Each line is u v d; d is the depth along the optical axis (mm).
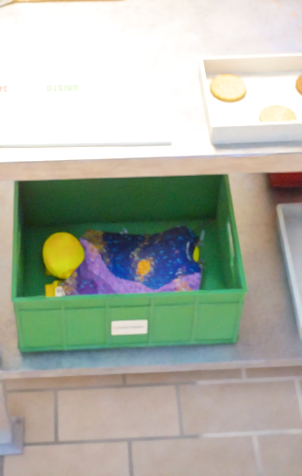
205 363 1768
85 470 1930
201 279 1871
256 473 1935
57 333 1722
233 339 1771
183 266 1799
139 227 1950
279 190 2039
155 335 1748
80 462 1940
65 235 1813
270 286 1880
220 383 2063
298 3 1520
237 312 1706
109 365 1758
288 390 2056
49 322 1694
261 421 2008
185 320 1717
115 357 1769
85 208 1914
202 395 2044
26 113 1337
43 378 2060
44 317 1681
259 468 1942
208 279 1872
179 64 1421
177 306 1678
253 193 2032
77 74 1402
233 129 1300
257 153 1312
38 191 1866
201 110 1361
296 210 1963
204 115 1354
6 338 1789
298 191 2039
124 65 1417
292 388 2060
